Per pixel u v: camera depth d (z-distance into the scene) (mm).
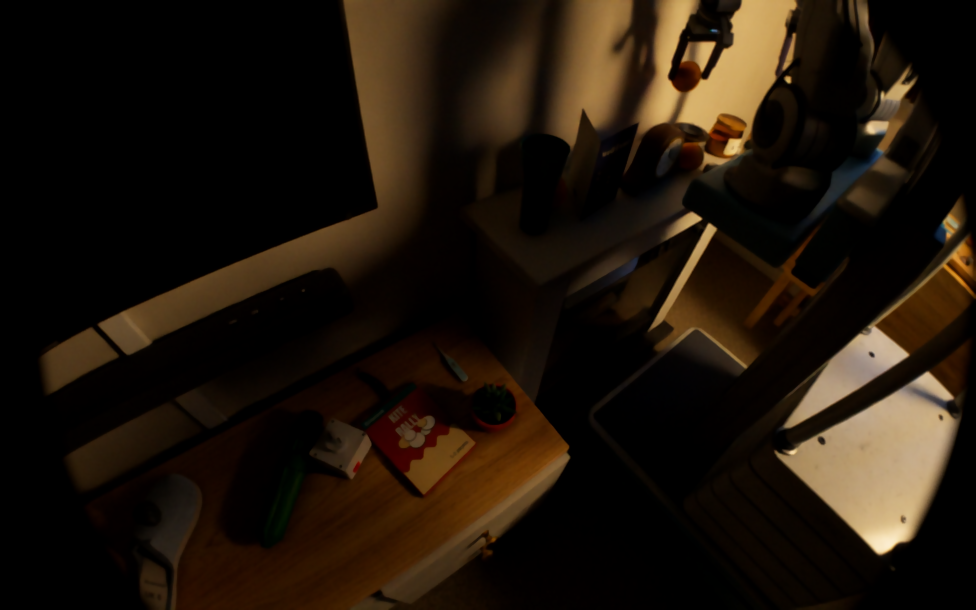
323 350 857
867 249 495
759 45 1121
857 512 608
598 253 764
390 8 500
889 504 614
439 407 806
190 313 605
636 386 1200
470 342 926
